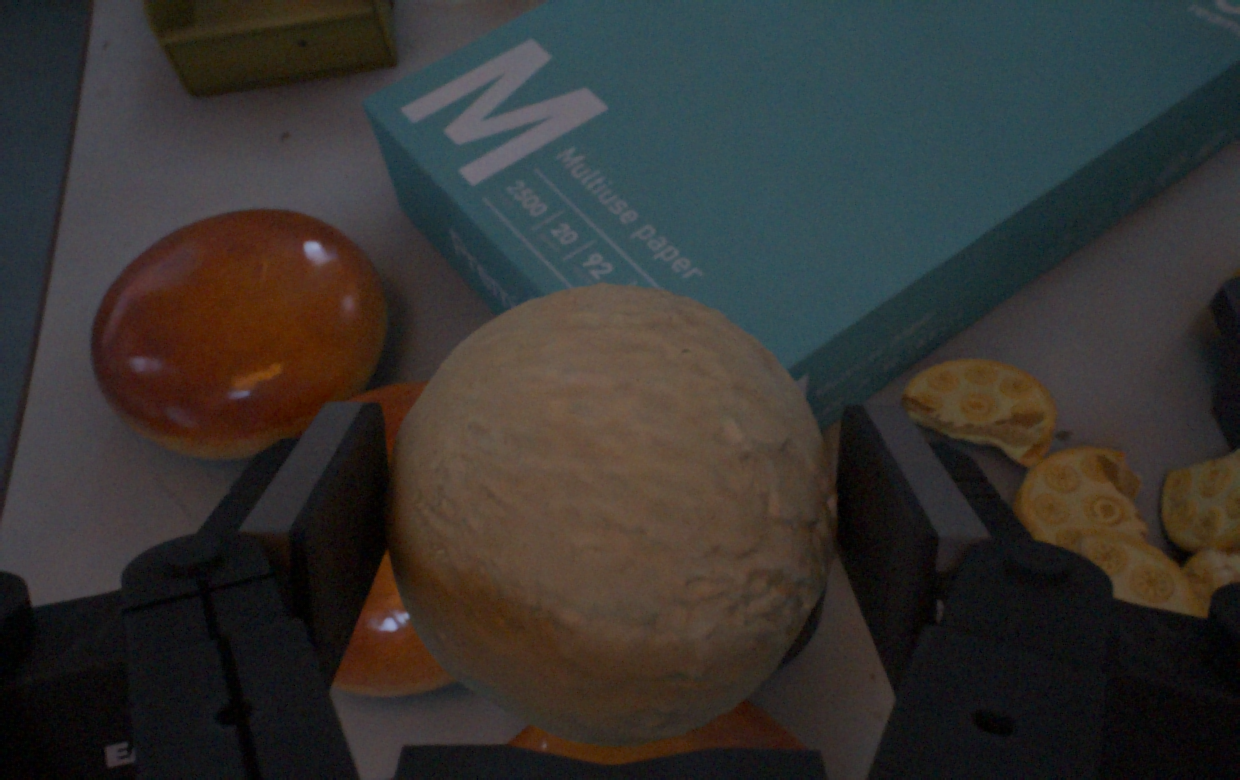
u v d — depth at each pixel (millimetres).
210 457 389
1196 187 444
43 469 419
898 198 374
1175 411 386
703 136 402
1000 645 81
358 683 322
